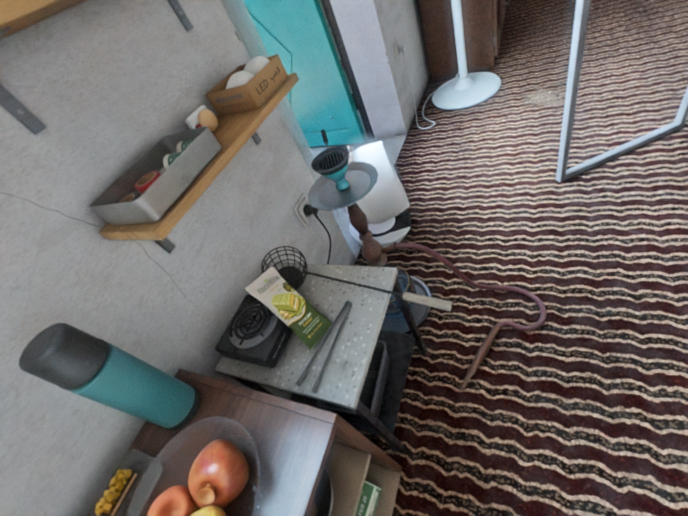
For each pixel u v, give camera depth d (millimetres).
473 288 1143
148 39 625
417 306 1168
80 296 546
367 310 715
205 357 766
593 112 1508
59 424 528
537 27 2247
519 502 753
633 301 941
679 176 1147
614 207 1156
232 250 824
